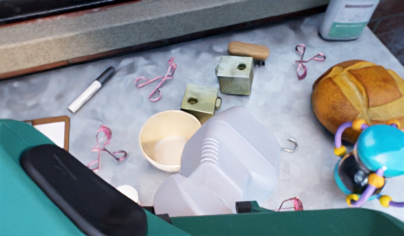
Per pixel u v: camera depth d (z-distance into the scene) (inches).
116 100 28.08
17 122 3.05
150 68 30.13
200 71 30.06
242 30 33.16
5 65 26.72
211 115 25.35
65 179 2.79
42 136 3.20
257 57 29.55
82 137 26.03
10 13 26.20
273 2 30.42
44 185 2.49
